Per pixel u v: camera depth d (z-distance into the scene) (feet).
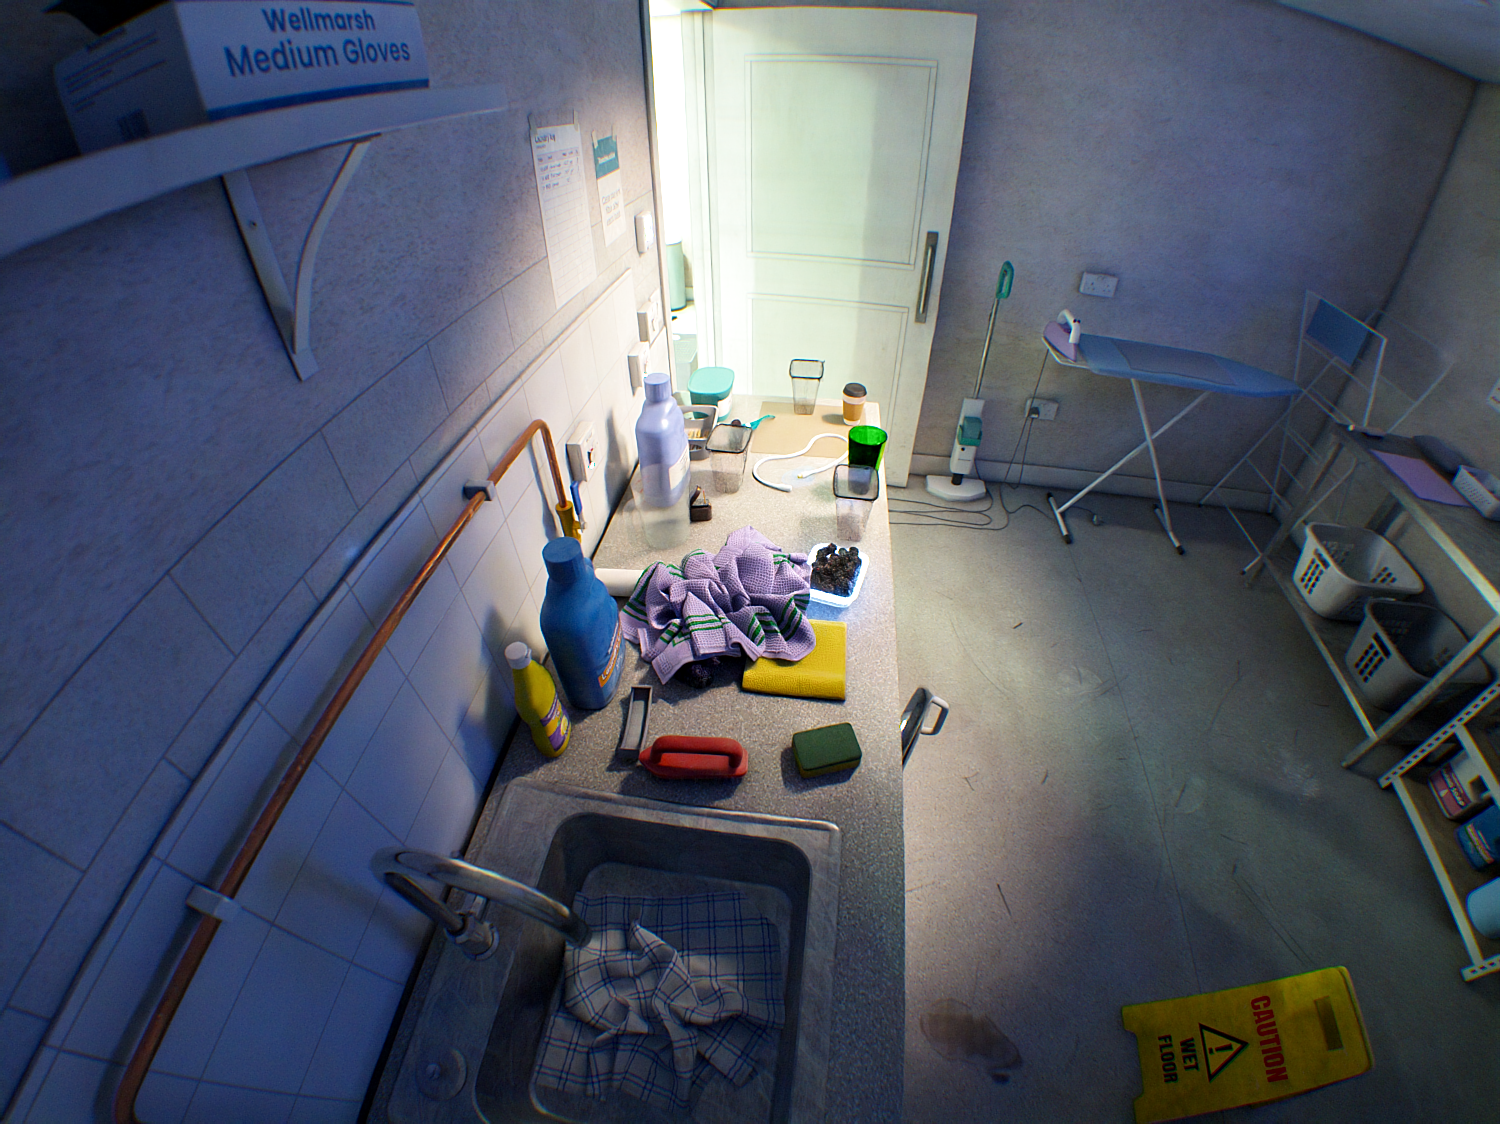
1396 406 6.429
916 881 5.141
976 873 5.158
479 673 2.710
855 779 2.842
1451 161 4.885
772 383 8.997
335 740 1.759
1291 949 4.204
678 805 2.742
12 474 0.778
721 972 2.638
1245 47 4.967
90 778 0.951
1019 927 4.749
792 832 2.641
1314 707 6.195
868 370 8.473
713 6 5.756
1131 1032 3.956
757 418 5.457
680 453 4.338
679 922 2.816
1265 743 5.902
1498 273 4.531
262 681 1.480
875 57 5.738
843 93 6.102
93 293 0.886
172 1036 1.031
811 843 2.599
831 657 3.377
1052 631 7.357
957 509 9.254
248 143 0.664
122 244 0.924
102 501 0.982
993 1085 3.805
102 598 0.996
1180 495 9.366
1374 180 5.455
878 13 5.412
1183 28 5.039
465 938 2.039
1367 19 3.900
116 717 1.026
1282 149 5.610
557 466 3.169
